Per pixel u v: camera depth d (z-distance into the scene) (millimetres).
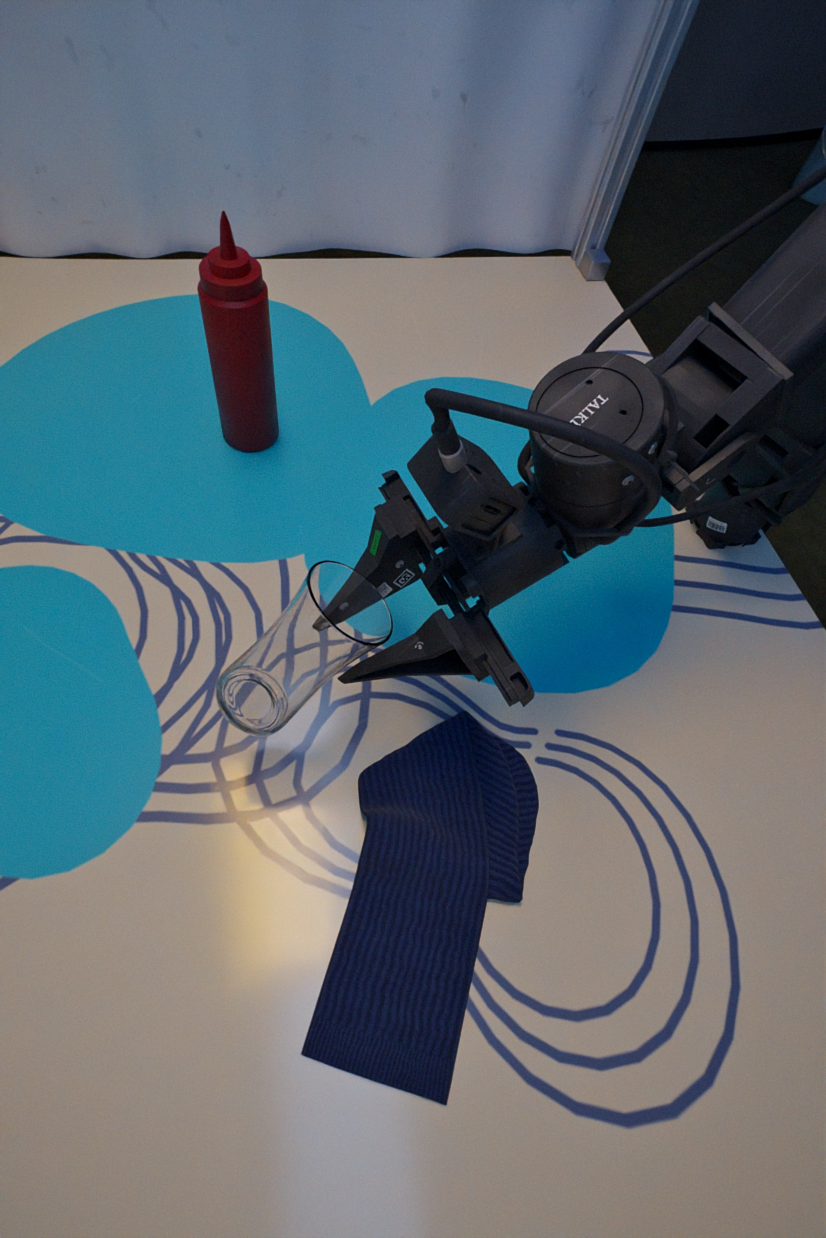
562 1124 370
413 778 455
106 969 385
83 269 754
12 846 415
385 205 797
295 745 471
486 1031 389
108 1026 371
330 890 421
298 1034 378
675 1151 372
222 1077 364
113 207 731
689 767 497
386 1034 379
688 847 463
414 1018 385
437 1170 354
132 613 516
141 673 489
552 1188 357
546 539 354
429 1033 382
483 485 285
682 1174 368
